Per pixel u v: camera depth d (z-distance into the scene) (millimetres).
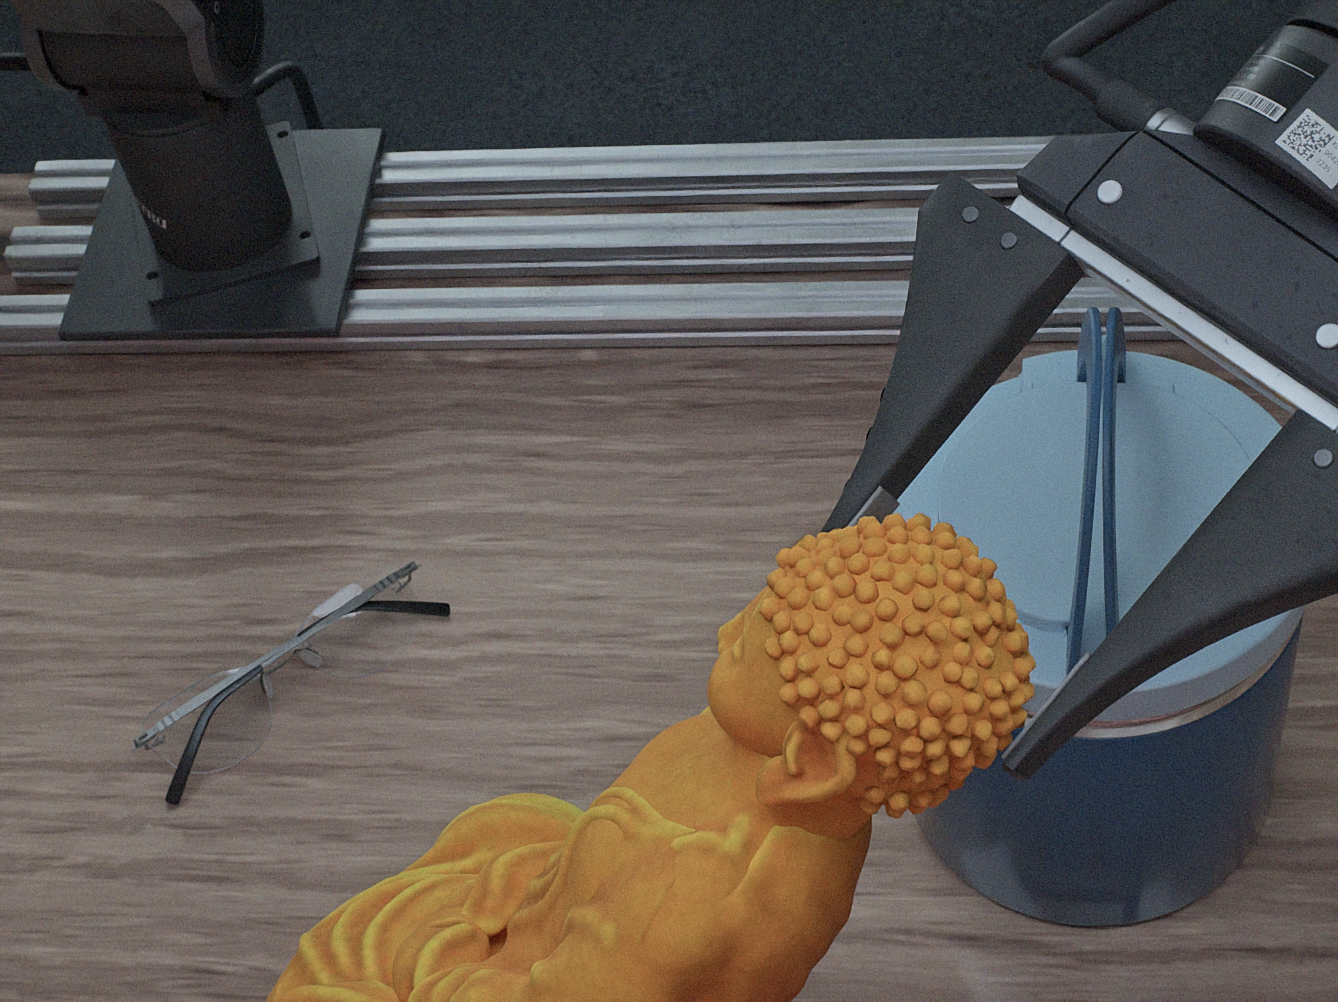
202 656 942
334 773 900
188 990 850
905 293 993
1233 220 517
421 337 1026
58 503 1002
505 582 948
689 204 1069
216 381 1035
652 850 536
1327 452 495
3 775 918
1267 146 502
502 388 1013
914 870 845
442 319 1015
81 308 1036
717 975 533
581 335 1016
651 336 1011
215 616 954
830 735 501
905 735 499
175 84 951
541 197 1073
